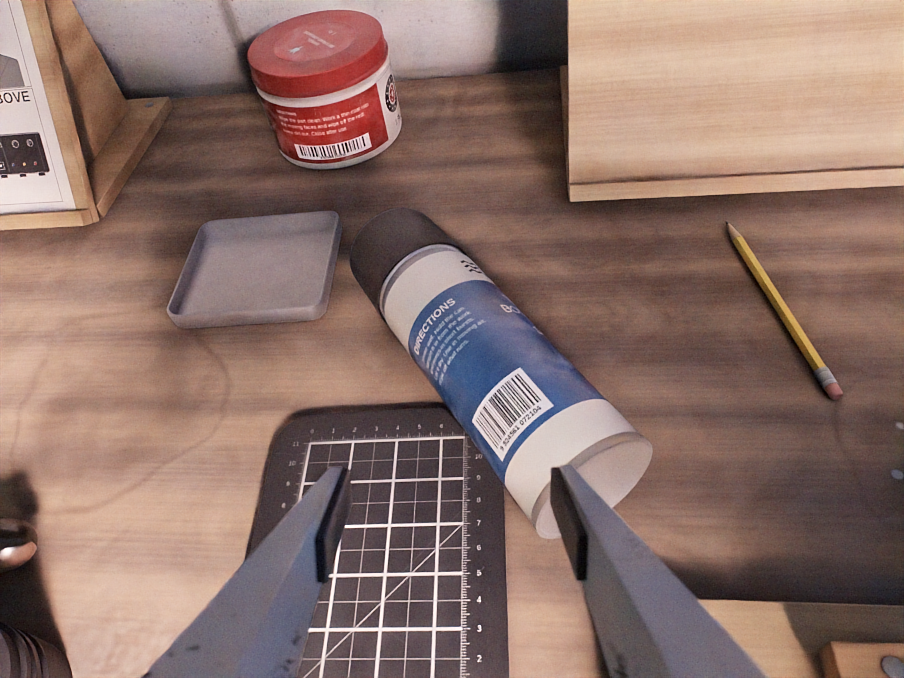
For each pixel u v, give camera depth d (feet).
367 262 1.276
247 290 1.510
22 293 1.612
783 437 1.115
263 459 1.214
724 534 1.021
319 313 1.410
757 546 1.003
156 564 1.104
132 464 1.242
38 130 1.659
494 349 1.033
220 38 2.081
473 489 1.110
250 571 0.326
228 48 2.105
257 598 0.300
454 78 2.034
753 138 1.461
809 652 0.867
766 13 1.372
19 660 0.911
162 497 1.187
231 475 1.200
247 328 1.439
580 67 1.453
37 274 1.654
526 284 1.422
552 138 1.763
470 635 0.959
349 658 0.959
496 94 1.943
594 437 0.902
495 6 1.940
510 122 1.838
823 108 1.422
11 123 1.662
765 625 0.895
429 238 1.245
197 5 2.004
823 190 1.501
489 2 1.933
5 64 1.609
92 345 1.464
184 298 1.502
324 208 1.686
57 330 1.510
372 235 1.287
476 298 1.116
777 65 1.404
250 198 1.754
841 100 1.412
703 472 1.091
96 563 1.119
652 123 1.476
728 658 0.252
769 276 1.352
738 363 1.223
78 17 1.851
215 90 2.236
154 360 1.411
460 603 0.991
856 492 1.038
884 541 0.984
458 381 1.051
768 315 1.287
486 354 1.032
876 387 1.155
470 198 1.639
